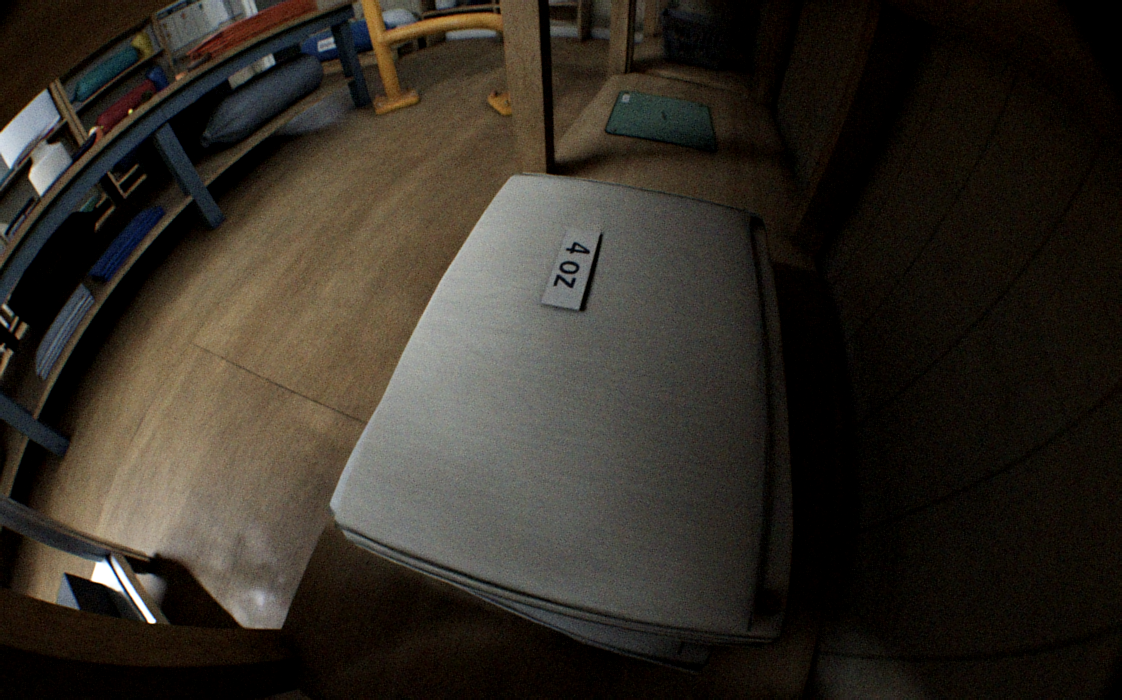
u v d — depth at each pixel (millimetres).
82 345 927
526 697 284
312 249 977
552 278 343
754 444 259
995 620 100
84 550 346
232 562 544
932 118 226
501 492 251
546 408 279
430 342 320
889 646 195
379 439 276
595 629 255
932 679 129
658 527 232
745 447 258
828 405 413
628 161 709
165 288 1000
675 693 276
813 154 625
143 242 872
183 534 565
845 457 386
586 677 292
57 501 572
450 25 1296
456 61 1995
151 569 506
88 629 99
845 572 309
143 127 656
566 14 2150
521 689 288
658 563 220
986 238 175
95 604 295
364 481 260
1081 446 68
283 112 1325
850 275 454
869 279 398
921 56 208
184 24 1758
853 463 365
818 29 523
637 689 282
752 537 225
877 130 338
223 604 500
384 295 850
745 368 290
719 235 377
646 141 761
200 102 1360
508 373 297
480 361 305
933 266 260
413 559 234
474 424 276
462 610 329
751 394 278
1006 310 155
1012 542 112
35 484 593
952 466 201
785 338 468
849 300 450
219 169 1062
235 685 203
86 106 1217
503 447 266
